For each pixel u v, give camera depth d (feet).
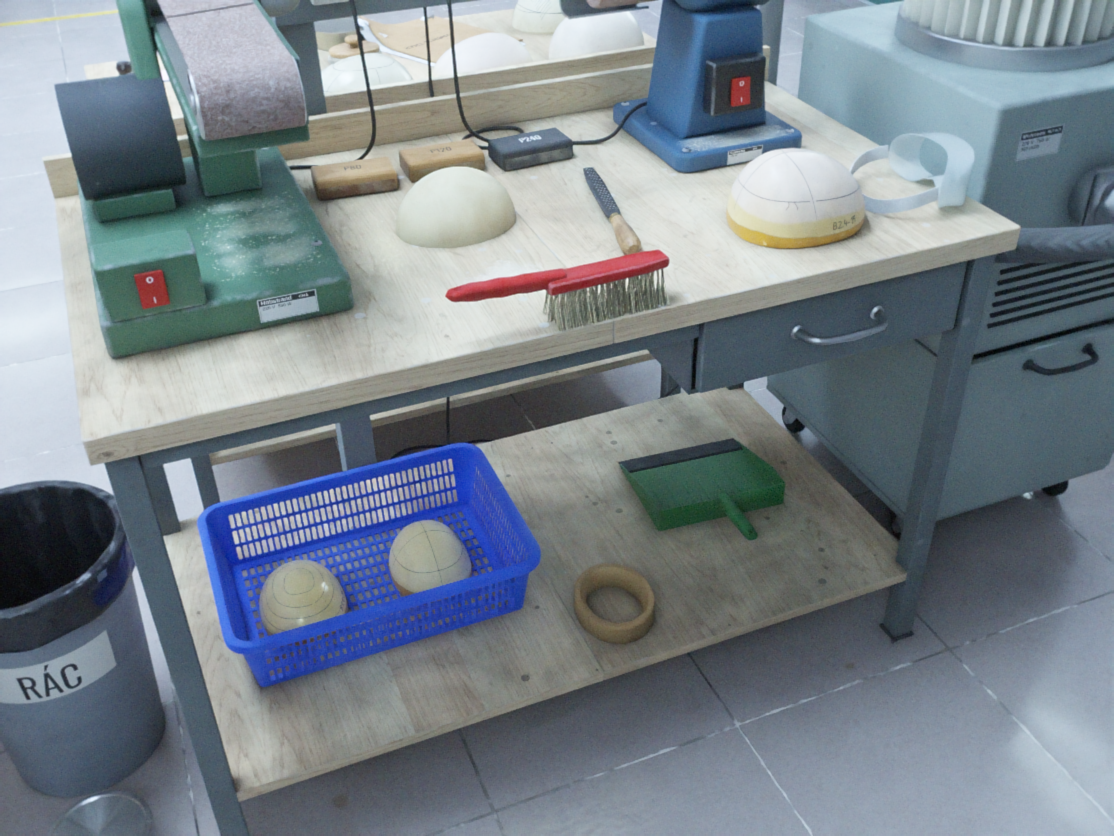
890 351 6.676
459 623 5.996
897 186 5.462
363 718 5.539
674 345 5.088
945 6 5.909
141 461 4.126
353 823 5.666
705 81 5.596
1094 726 6.068
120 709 5.671
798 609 6.101
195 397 4.087
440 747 6.036
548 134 5.826
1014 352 6.336
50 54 16.042
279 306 4.438
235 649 5.424
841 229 4.962
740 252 4.931
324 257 4.612
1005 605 6.813
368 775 5.899
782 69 14.912
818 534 6.577
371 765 5.950
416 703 5.609
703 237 5.058
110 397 4.098
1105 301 6.460
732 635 6.000
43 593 5.957
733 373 5.018
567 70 6.766
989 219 5.145
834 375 7.306
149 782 5.895
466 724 5.561
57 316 9.922
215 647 5.946
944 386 5.607
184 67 4.403
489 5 17.680
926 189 5.426
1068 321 6.430
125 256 4.144
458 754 5.996
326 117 5.842
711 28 5.474
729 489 6.914
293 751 5.386
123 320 4.237
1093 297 6.398
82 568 5.870
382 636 5.809
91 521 5.772
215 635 6.017
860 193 5.026
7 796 5.846
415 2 5.759
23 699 5.328
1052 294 6.255
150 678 5.909
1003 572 7.046
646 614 5.912
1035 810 5.652
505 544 6.308
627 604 6.141
